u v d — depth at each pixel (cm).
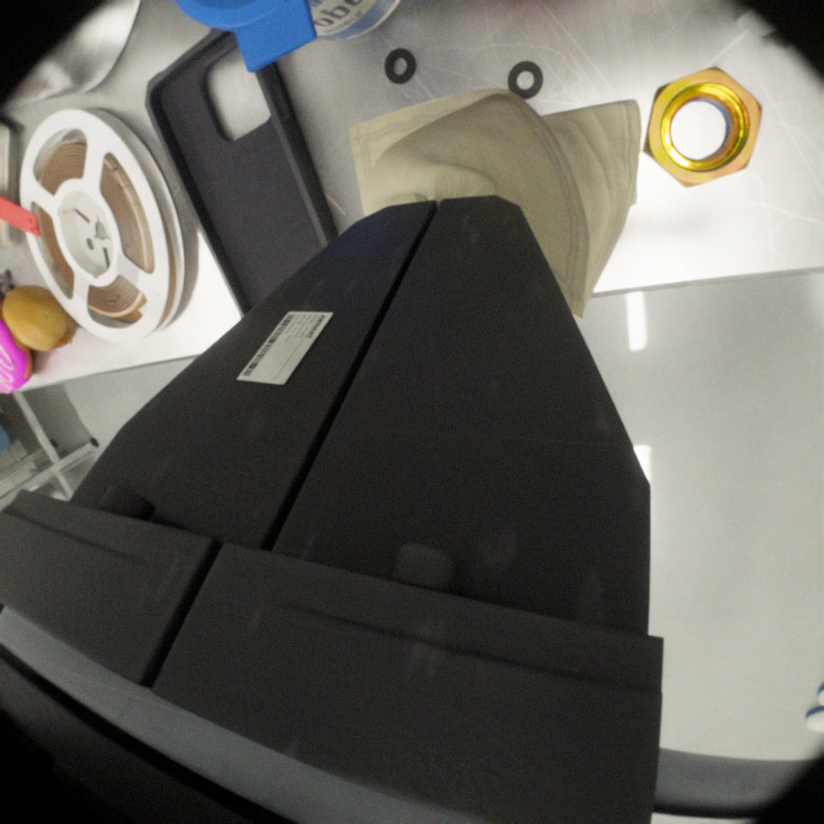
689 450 110.6
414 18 16.6
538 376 5.0
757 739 152.1
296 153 19.9
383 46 17.5
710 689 147.5
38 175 27.1
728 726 153.8
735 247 16.5
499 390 5.0
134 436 6.2
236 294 25.3
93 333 31.4
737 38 13.1
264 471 5.1
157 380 174.1
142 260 26.4
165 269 25.9
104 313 30.1
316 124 20.1
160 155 23.8
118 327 31.8
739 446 105.3
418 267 7.0
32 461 240.6
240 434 5.6
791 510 107.4
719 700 148.6
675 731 165.4
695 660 143.4
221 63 20.1
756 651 132.4
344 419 5.3
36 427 191.0
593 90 15.8
